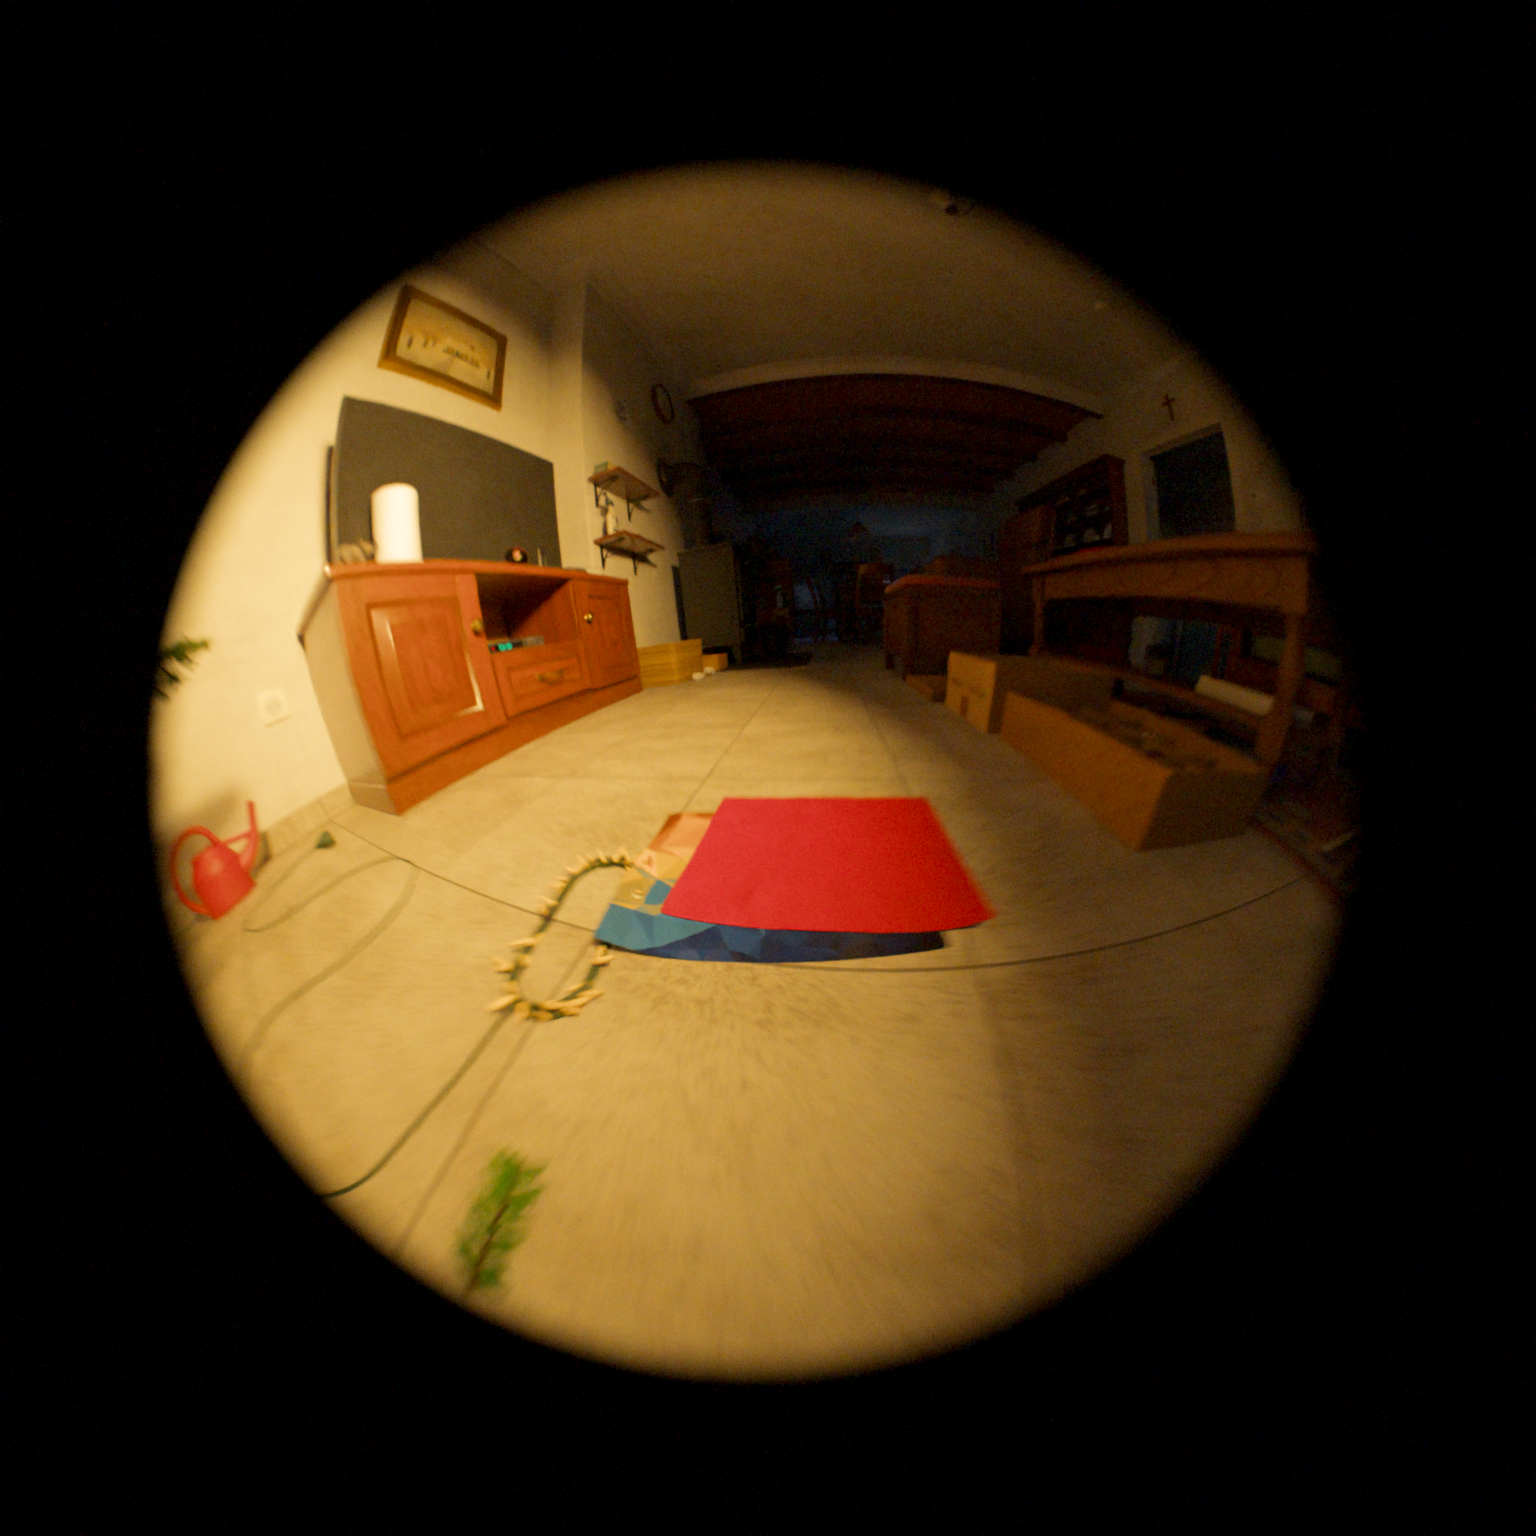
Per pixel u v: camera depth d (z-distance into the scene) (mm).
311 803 419
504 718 744
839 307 946
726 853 334
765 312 1027
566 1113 112
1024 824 317
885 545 7319
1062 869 242
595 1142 100
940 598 1024
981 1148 81
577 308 609
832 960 209
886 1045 148
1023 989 155
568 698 1017
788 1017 174
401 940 204
